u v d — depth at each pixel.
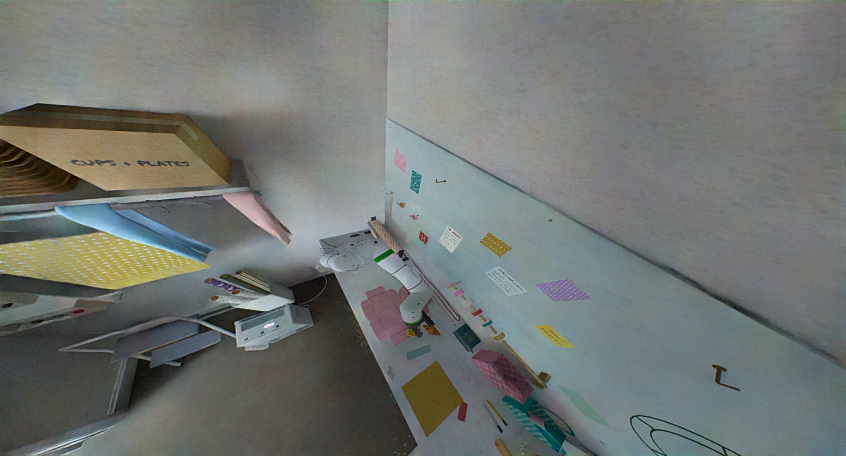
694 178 0.250
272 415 1.190
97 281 0.684
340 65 0.596
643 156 0.277
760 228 0.228
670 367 0.357
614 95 0.273
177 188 0.515
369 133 0.844
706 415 0.345
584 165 0.338
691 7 0.203
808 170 0.192
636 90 0.256
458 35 0.414
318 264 1.733
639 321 0.364
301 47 0.525
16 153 0.375
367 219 1.460
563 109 0.327
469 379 0.905
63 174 0.432
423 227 0.982
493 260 0.640
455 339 1.036
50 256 0.547
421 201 0.870
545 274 0.493
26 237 0.603
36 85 0.397
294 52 0.527
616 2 0.238
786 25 0.173
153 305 1.169
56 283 0.774
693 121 0.232
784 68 0.181
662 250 0.306
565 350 0.557
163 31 0.410
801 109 0.183
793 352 0.239
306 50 0.534
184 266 0.812
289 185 0.883
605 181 0.324
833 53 0.164
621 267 0.348
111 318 1.096
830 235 0.198
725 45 0.197
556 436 0.711
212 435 1.087
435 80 0.519
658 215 0.292
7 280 0.683
